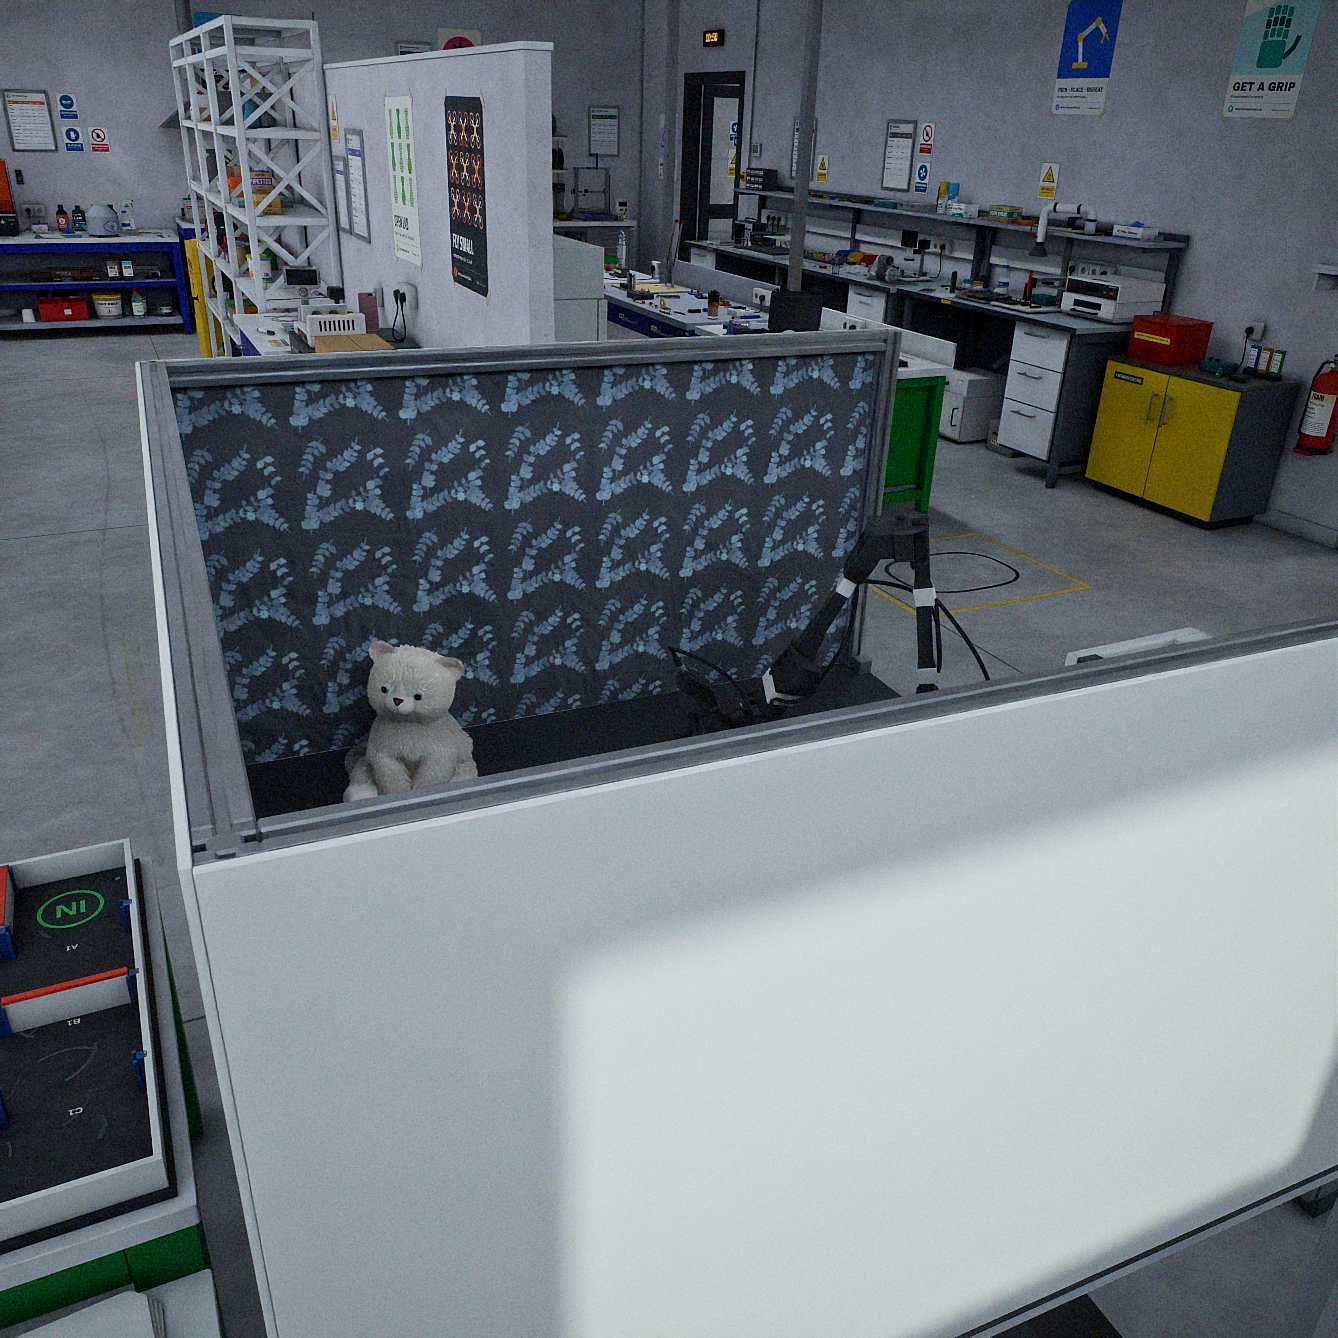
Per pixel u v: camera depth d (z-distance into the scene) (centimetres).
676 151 1113.5
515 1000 60.6
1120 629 468.1
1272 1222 214.0
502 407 169.3
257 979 53.6
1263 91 564.1
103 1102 151.6
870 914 69.4
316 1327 64.8
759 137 977.5
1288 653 75.5
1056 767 70.7
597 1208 70.5
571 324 468.7
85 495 582.9
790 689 161.6
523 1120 64.6
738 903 64.4
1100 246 670.1
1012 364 658.2
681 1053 67.7
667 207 777.2
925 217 803.7
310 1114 58.2
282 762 177.4
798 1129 75.4
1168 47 607.8
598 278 465.8
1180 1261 206.0
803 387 188.6
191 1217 140.0
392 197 463.1
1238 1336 193.4
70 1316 136.0
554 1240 70.1
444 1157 63.3
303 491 162.6
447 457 169.0
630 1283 75.0
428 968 57.4
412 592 175.7
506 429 170.9
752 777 60.9
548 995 61.4
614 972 62.7
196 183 752.3
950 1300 93.4
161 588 79.0
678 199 1126.3
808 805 63.4
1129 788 74.6
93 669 405.6
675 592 195.1
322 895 53.1
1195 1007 89.8
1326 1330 137.4
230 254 638.0
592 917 60.4
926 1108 80.5
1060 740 69.8
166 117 988.7
